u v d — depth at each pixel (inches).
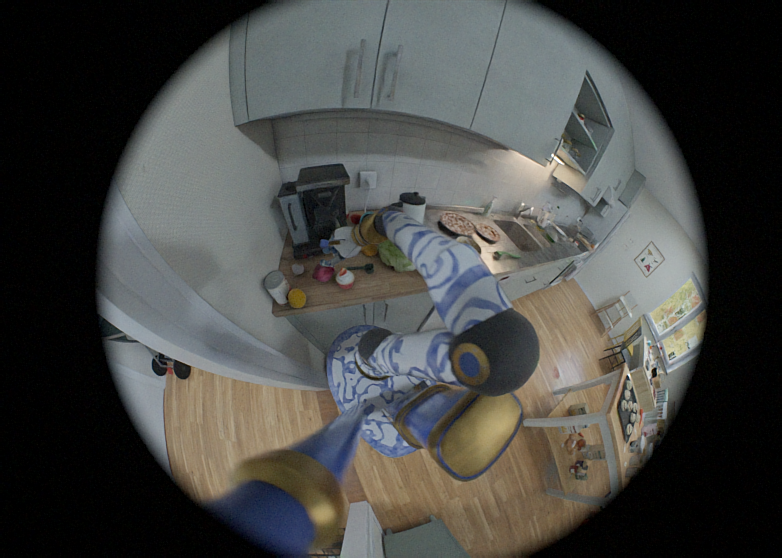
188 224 5.74
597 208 51.53
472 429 5.55
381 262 27.87
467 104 13.78
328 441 3.36
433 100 13.09
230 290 11.01
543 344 60.31
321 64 7.05
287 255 25.56
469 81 11.09
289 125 17.77
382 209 13.68
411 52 7.84
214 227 8.84
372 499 21.09
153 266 2.82
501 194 44.79
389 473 27.60
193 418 17.21
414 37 6.25
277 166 22.25
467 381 5.07
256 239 16.95
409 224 10.51
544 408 41.26
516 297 65.26
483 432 5.43
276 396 35.23
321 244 13.60
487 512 16.49
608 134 15.45
